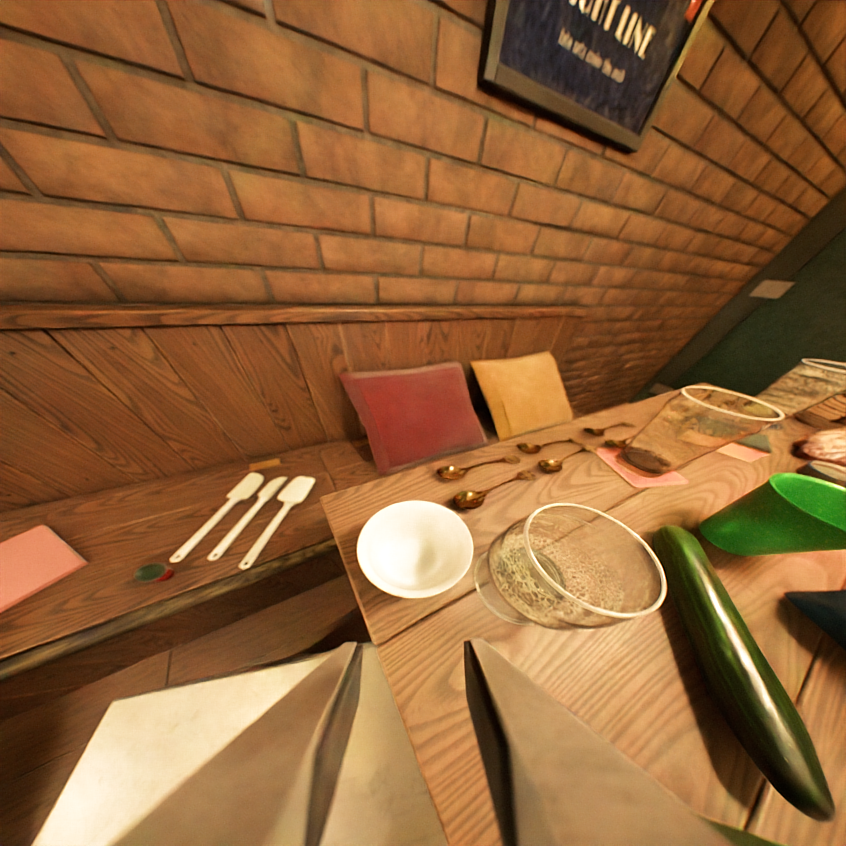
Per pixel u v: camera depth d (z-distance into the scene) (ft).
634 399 6.727
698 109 1.917
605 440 1.340
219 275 1.465
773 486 0.715
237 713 0.720
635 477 1.141
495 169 1.656
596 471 1.162
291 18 0.995
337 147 1.293
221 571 1.462
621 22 1.374
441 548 0.737
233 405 1.876
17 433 1.445
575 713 0.520
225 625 2.101
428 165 1.507
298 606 2.413
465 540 0.626
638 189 2.206
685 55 1.584
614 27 1.377
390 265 1.813
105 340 1.353
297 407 2.120
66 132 0.981
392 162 1.421
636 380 5.933
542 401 2.804
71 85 0.915
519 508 0.951
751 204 2.993
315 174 1.331
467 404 2.419
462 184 1.636
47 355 1.296
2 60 0.841
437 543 0.754
